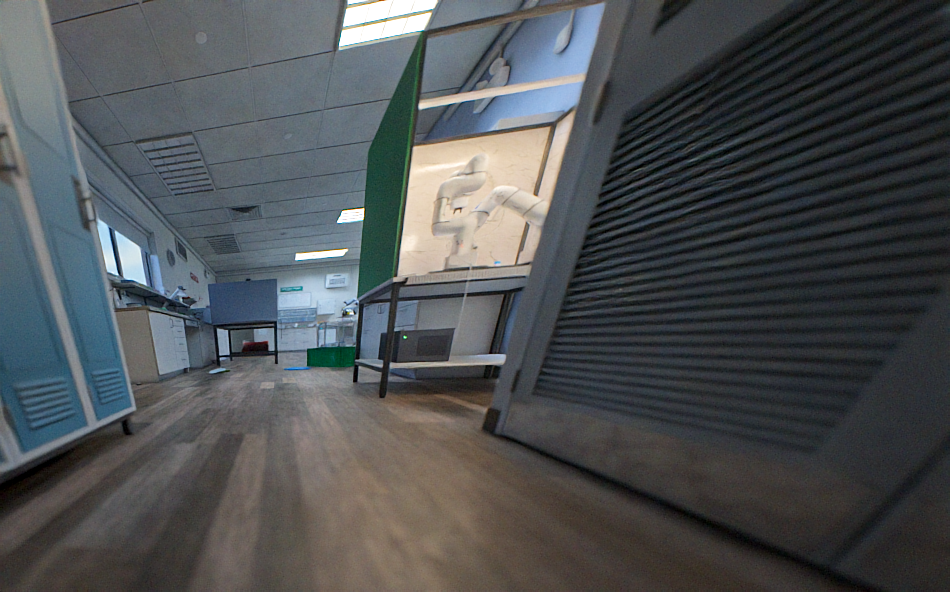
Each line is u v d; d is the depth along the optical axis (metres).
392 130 1.443
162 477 0.823
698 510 0.532
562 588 0.409
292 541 0.533
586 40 1.571
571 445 0.761
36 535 0.589
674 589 0.399
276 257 7.629
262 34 2.086
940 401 0.336
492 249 1.956
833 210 0.400
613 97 0.654
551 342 0.820
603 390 0.696
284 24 2.028
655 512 0.562
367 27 2.075
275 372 3.481
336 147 3.361
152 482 0.796
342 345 6.848
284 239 6.311
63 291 0.831
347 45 2.187
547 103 1.802
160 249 4.731
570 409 0.764
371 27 2.076
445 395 1.713
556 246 0.793
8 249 0.663
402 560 0.475
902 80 0.361
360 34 2.120
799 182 0.434
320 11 1.959
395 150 1.408
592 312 0.709
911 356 0.351
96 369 0.975
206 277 7.687
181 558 0.505
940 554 0.337
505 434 0.985
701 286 0.531
